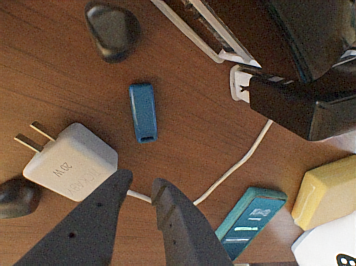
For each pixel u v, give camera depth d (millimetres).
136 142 145
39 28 94
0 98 103
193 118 150
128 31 91
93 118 125
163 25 110
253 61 97
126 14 89
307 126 83
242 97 139
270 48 64
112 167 120
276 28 52
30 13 90
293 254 419
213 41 124
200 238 51
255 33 62
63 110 117
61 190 114
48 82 107
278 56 65
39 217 152
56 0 90
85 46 103
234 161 193
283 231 332
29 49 97
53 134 110
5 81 100
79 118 122
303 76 67
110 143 138
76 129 112
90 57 107
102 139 135
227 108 156
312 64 61
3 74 98
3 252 159
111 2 93
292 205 290
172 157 164
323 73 64
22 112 110
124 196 54
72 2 93
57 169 106
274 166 220
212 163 184
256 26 58
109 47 92
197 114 150
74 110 119
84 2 94
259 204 228
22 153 122
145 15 105
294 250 378
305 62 60
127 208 179
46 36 96
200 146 168
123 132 137
